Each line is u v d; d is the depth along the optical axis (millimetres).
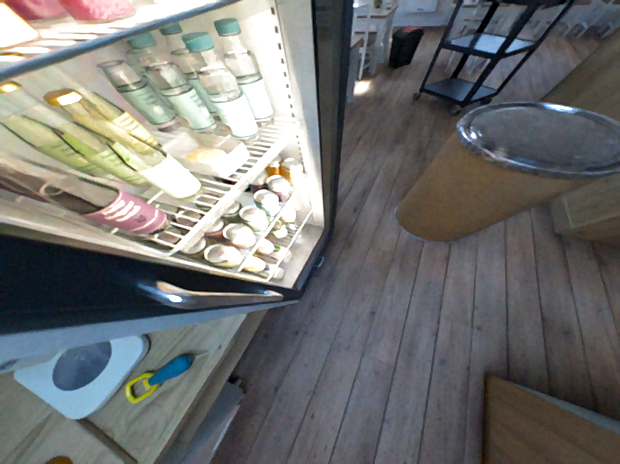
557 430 643
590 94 1622
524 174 674
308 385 1012
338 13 287
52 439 336
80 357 391
